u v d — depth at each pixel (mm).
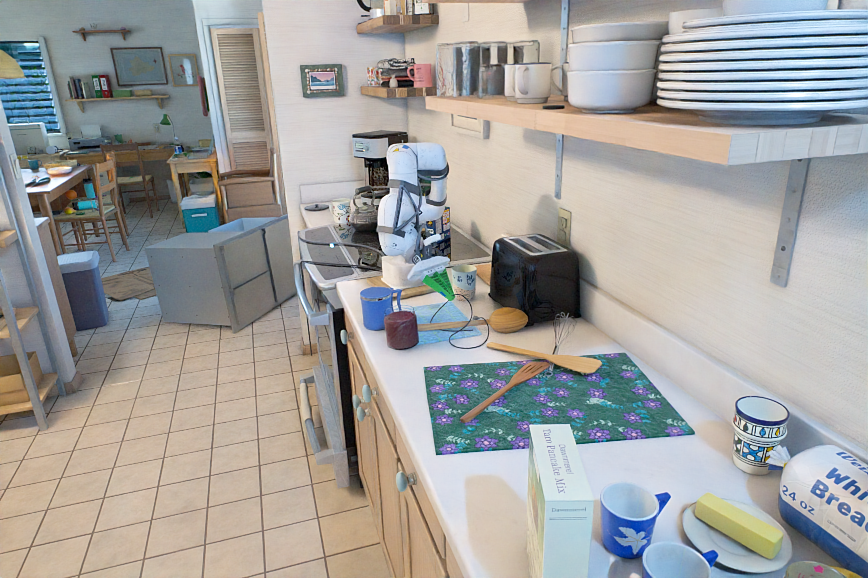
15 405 2799
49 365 3109
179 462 2576
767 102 731
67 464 2588
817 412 995
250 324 3969
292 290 4404
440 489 1006
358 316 1723
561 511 670
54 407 3039
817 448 883
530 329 1603
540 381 1330
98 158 7174
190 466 2547
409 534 1431
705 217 1184
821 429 970
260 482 2436
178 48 7552
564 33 1589
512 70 1365
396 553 1683
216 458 2595
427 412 1232
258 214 5644
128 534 2179
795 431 1017
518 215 2037
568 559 695
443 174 1731
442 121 2690
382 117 3216
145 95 7454
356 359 1922
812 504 842
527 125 1170
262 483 2428
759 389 1092
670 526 911
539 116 1117
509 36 1920
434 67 2697
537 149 1837
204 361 3477
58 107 7313
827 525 825
